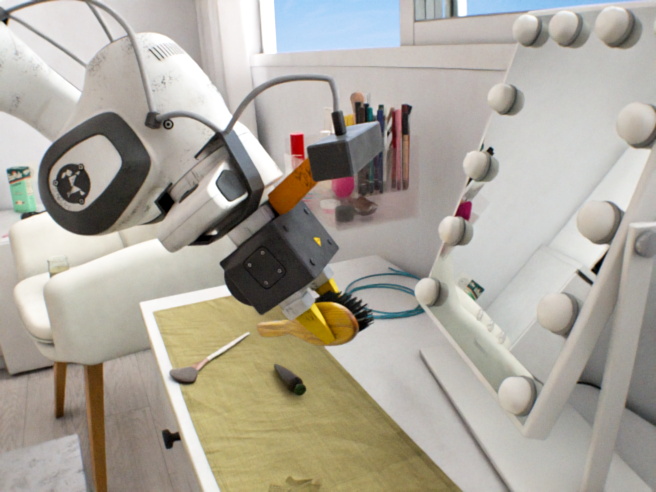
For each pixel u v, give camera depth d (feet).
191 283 4.007
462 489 1.918
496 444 2.073
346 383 2.602
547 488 1.829
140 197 1.497
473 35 2.960
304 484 1.973
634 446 2.041
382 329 3.096
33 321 3.860
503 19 2.722
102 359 3.768
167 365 2.821
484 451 2.078
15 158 6.870
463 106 3.106
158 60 1.402
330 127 3.484
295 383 2.512
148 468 4.589
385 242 4.270
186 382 2.643
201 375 2.717
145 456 4.738
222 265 1.504
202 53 7.234
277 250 1.443
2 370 6.152
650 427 2.137
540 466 1.936
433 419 2.314
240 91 6.193
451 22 3.106
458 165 3.258
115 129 1.389
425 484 1.951
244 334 3.053
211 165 1.412
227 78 6.244
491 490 1.901
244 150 1.422
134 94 1.392
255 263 1.473
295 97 5.400
